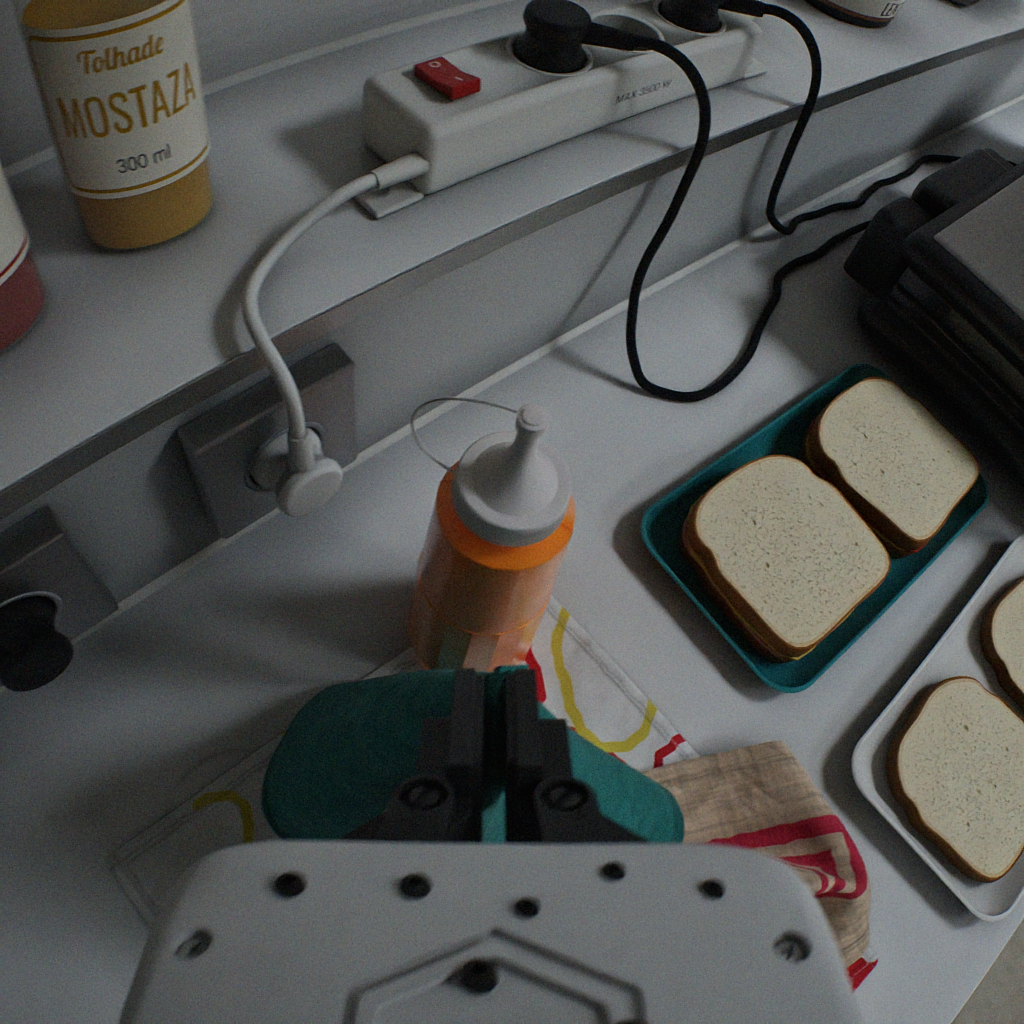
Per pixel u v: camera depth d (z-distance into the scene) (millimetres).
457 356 450
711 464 485
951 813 407
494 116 352
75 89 249
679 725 422
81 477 304
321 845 119
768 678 432
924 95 624
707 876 115
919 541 469
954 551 507
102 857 342
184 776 366
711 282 578
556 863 117
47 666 309
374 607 423
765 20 523
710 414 520
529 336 492
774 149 514
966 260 482
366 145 382
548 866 117
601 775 242
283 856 116
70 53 235
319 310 330
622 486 483
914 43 560
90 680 378
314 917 105
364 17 416
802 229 629
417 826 144
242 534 427
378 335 379
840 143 585
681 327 551
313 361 350
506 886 112
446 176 363
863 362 570
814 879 356
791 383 546
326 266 341
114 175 287
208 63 373
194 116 292
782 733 429
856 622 460
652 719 420
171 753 370
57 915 325
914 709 440
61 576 313
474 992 95
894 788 415
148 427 304
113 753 364
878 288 575
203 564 416
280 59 402
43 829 341
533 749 163
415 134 341
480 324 439
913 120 657
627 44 367
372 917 106
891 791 419
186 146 298
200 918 104
